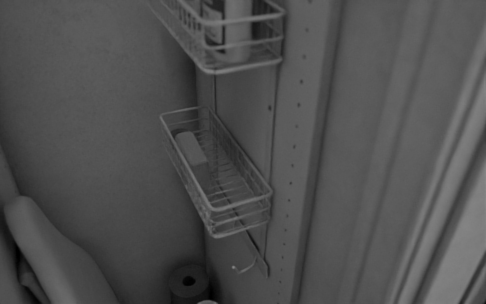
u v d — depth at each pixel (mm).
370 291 500
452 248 423
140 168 1012
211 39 533
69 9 760
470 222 407
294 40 513
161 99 934
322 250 609
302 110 534
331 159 530
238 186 840
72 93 846
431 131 359
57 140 888
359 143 469
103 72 848
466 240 426
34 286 714
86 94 859
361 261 496
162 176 1052
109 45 824
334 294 607
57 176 934
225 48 522
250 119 701
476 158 363
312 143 534
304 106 527
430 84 345
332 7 435
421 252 425
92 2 769
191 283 1218
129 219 1086
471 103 325
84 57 817
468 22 304
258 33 599
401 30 374
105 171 977
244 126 733
